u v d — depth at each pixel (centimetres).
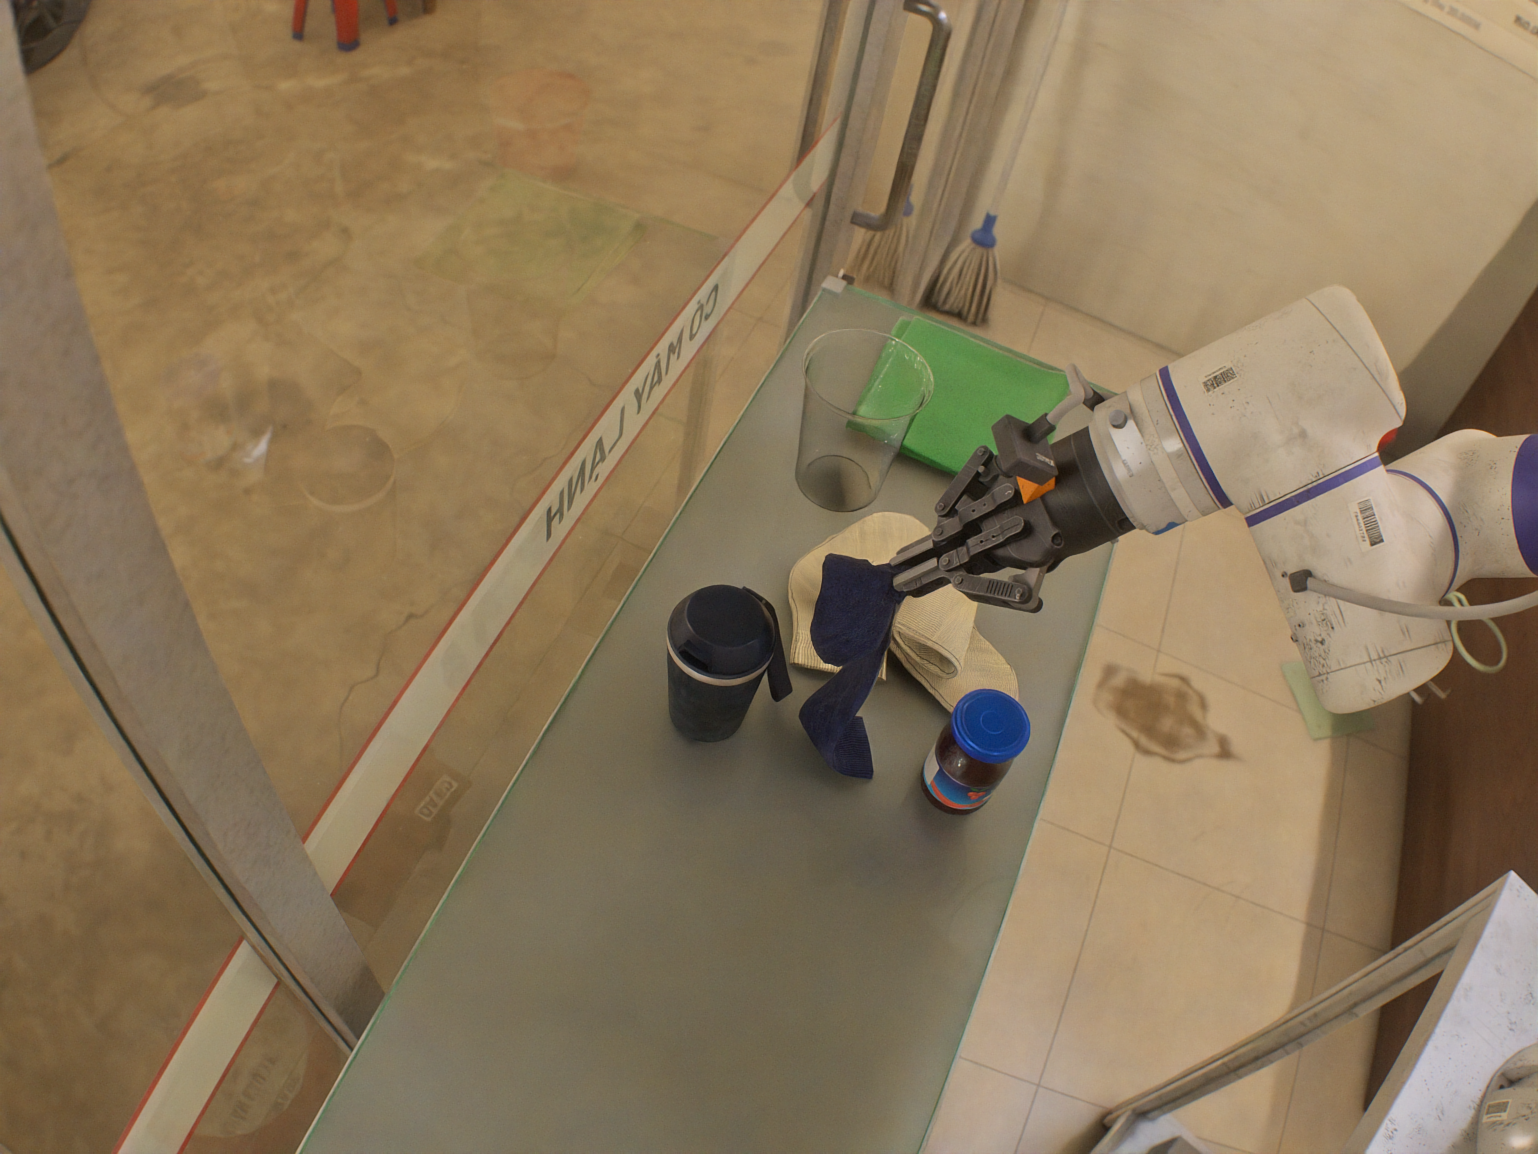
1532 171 218.6
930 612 99.1
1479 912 95.5
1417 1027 88.2
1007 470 68.9
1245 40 231.4
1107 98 258.1
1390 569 62.2
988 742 83.5
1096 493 71.1
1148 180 270.1
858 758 92.5
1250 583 256.0
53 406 30.8
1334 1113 179.7
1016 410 119.9
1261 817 217.8
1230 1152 174.1
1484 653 213.0
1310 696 237.9
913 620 98.2
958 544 80.5
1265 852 212.9
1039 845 207.7
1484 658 212.2
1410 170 235.2
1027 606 74.5
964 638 98.7
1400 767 230.3
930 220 242.9
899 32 131.3
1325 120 236.9
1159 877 206.8
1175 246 280.6
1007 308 302.0
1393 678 61.9
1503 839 176.5
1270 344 64.6
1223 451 66.2
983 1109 175.6
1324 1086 183.1
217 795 50.6
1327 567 63.5
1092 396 74.3
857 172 140.7
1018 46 257.2
